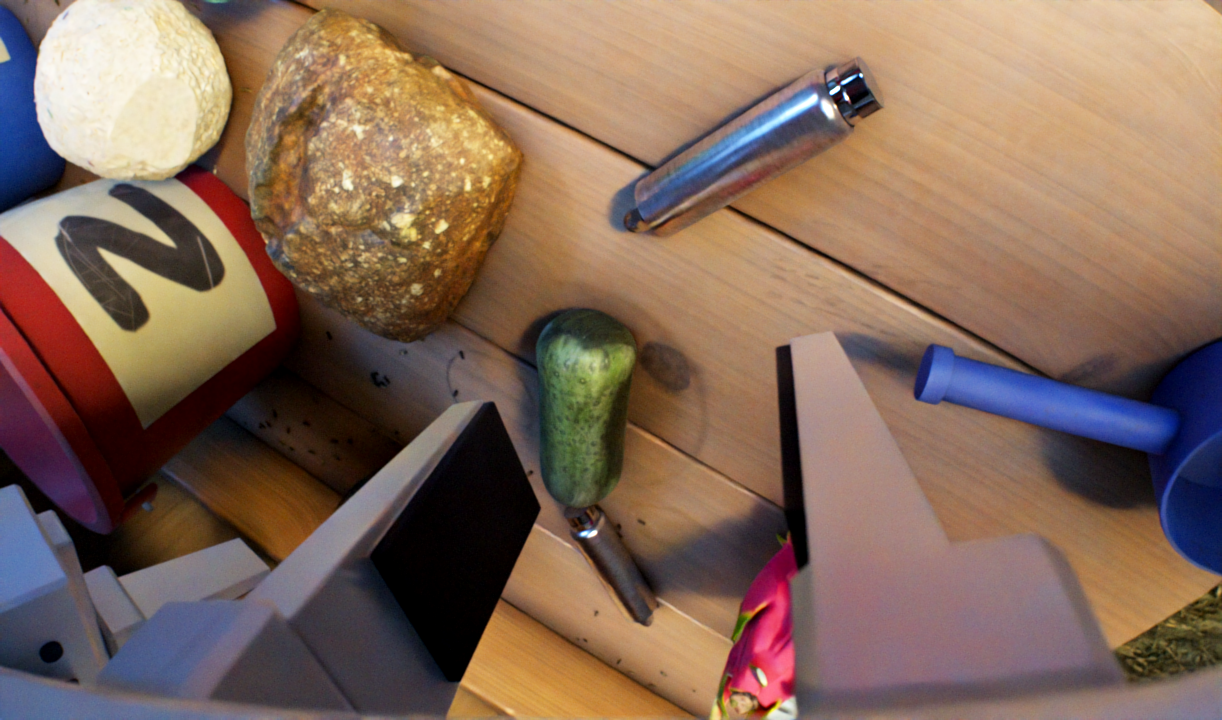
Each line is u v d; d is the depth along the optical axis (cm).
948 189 25.0
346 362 50.5
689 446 39.4
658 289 33.9
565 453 36.9
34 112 47.5
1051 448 29.1
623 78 28.3
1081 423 23.0
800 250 29.4
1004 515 32.3
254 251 44.4
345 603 6.0
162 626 5.1
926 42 22.5
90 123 30.6
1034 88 21.7
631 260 33.6
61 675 14.3
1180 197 21.2
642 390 38.5
